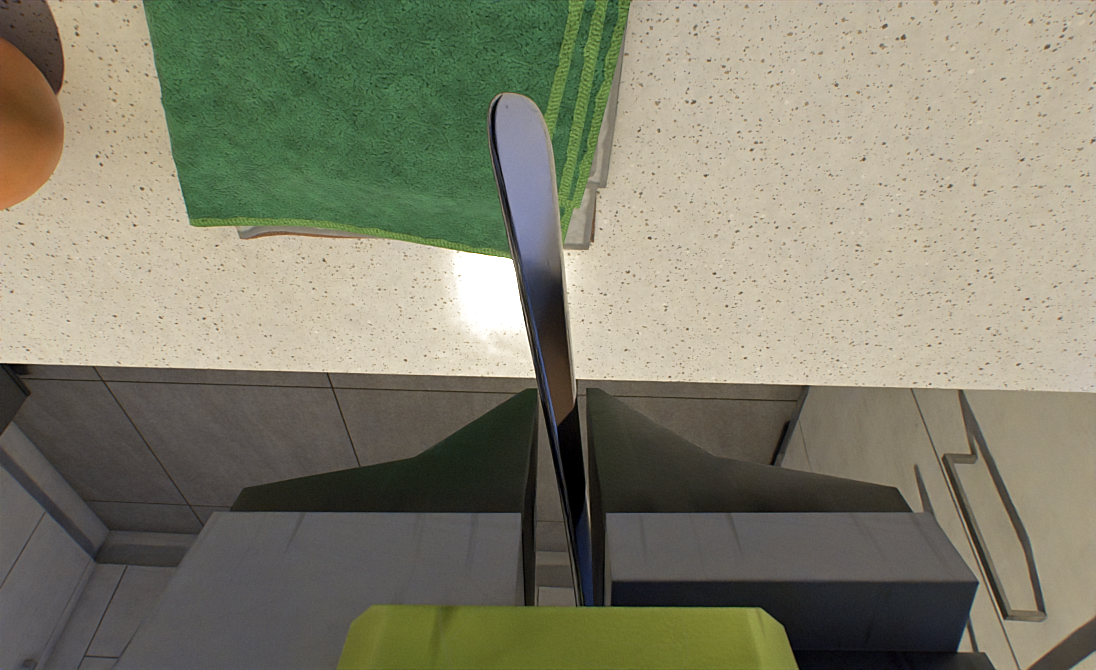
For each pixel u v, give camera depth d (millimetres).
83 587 2278
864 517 84
